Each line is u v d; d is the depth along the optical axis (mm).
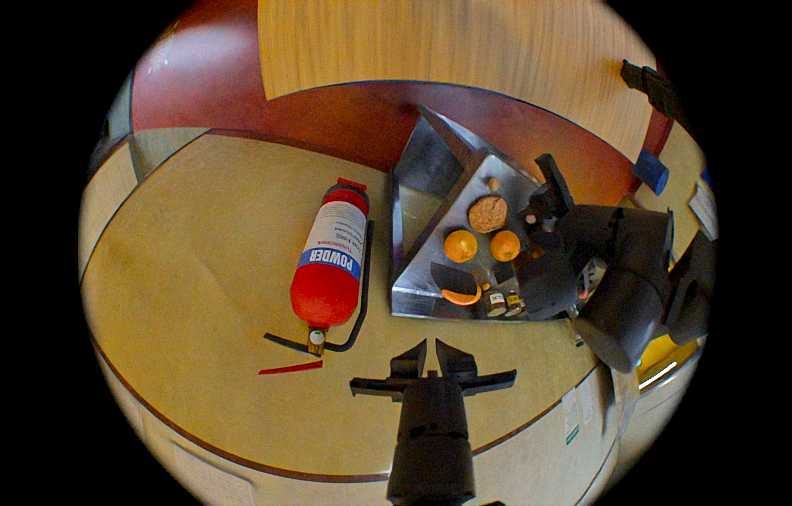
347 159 986
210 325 283
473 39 137
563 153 965
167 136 566
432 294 582
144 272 208
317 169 822
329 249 366
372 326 475
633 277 52
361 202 521
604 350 62
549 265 114
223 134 715
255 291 394
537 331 721
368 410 330
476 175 288
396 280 520
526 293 123
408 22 125
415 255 441
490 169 278
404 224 807
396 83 749
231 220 471
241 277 394
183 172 453
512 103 781
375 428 305
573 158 977
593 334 69
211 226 421
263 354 316
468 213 350
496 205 313
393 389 161
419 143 852
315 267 333
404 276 504
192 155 526
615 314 54
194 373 194
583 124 195
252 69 536
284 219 570
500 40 130
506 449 316
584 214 115
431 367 457
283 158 780
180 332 222
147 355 117
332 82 186
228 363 260
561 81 151
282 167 733
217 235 418
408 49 157
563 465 227
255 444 172
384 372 406
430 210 975
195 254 348
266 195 597
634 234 60
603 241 92
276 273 450
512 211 345
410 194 1000
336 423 285
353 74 181
